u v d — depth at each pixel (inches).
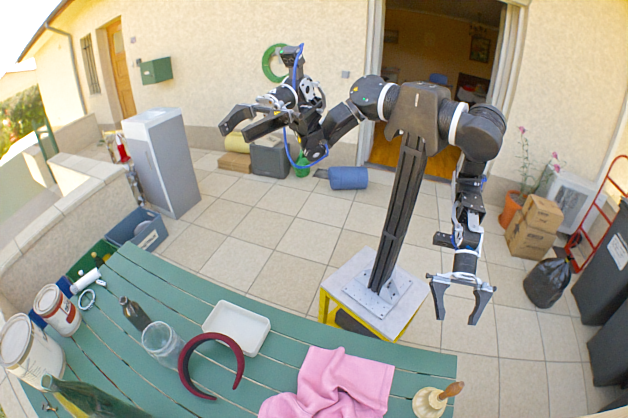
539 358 38.60
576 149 60.14
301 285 61.21
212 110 111.53
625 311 25.21
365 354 21.09
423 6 176.56
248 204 87.86
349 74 82.57
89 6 91.41
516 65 59.42
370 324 33.77
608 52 34.08
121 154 77.86
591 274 43.02
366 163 113.12
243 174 104.87
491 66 203.51
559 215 53.02
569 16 36.94
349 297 37.36
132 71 112.86
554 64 49.87
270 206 86.98
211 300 25.60
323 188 96.23
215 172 106.70
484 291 17.90
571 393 28.24
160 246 70.33
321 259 68.09
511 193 76.20
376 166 111.02
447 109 18.69
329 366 19.06
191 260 66.58
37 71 151.24
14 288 32.43
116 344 19.77
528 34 49.27
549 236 57.00
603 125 49.00
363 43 74.26
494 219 81.52
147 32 95.21
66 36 111.27
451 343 46.72
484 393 36.03
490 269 62.82
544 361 37.54
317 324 23.79
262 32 82.54
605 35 31.41
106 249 61.59
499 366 40.01
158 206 79.95
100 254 59.51
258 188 96.10
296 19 76.00
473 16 160.63
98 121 151.08
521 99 62.73
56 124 187.11
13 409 10.75
